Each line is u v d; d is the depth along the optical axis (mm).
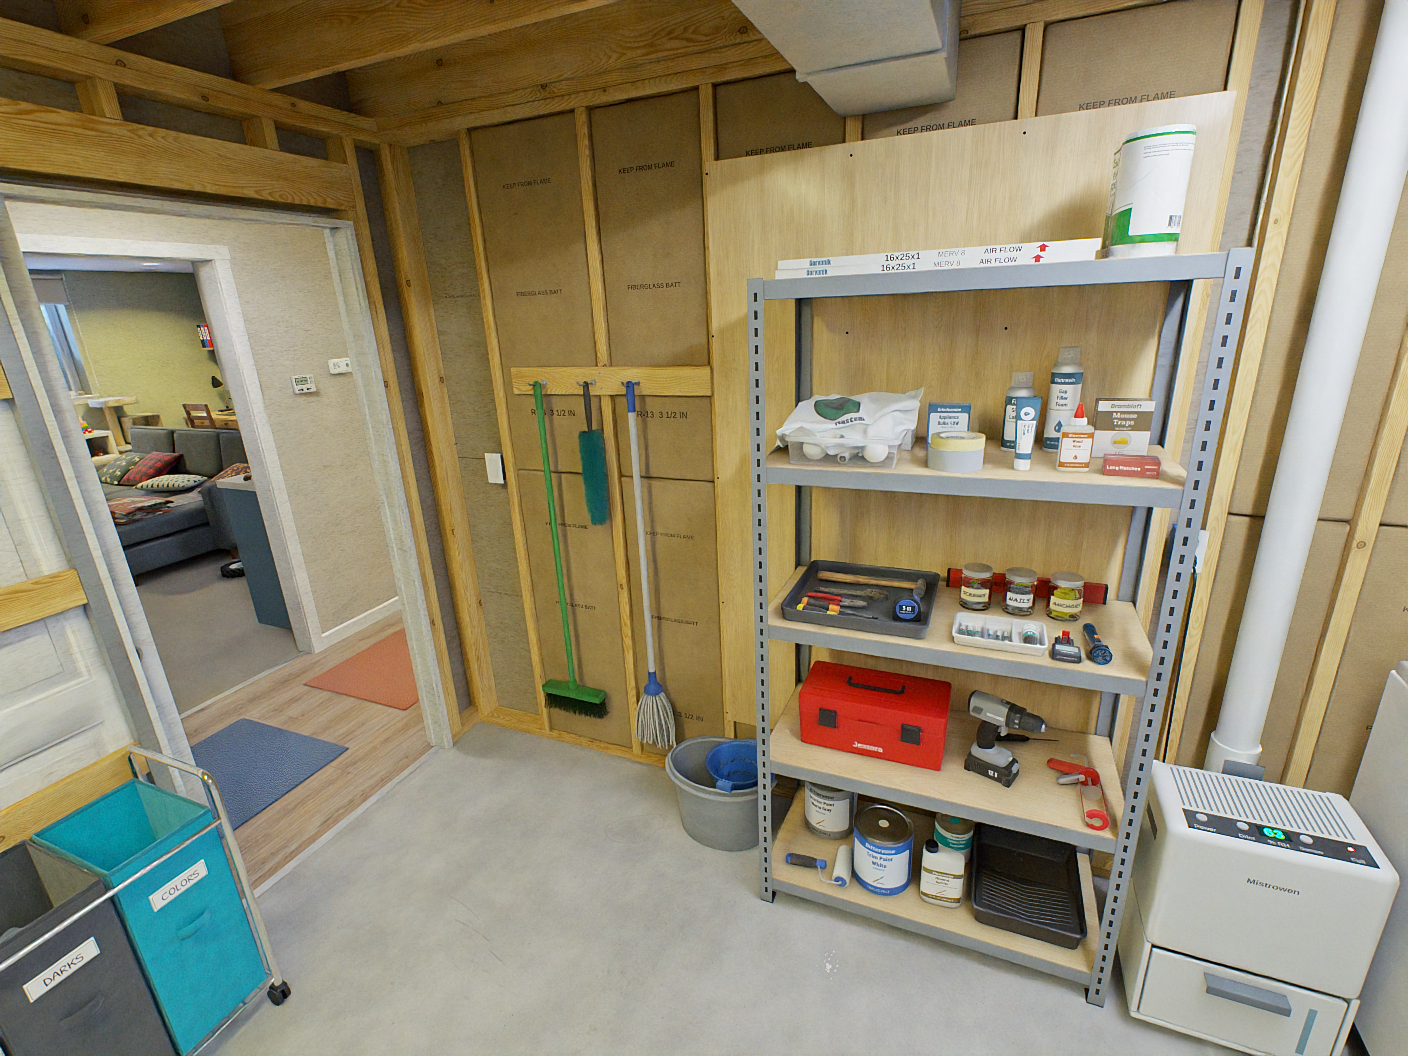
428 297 2496
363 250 2270
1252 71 1458
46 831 1561
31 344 1531
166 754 1828
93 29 1536
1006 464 1522
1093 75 1506
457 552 2749
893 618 1721
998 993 1747
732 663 2360
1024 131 1566
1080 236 1586
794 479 1591
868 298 1814
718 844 2237
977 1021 1682
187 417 7662
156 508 4947
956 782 1756
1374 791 1545
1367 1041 1488
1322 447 1432
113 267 6955
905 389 1848
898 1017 1700
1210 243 1506
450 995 1808
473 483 2715
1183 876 1475
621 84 1911
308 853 2311
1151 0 1423
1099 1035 1638
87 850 1638
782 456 1704
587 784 2589
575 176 2056
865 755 1871
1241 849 1410
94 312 7250
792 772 1859
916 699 1830
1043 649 1517
